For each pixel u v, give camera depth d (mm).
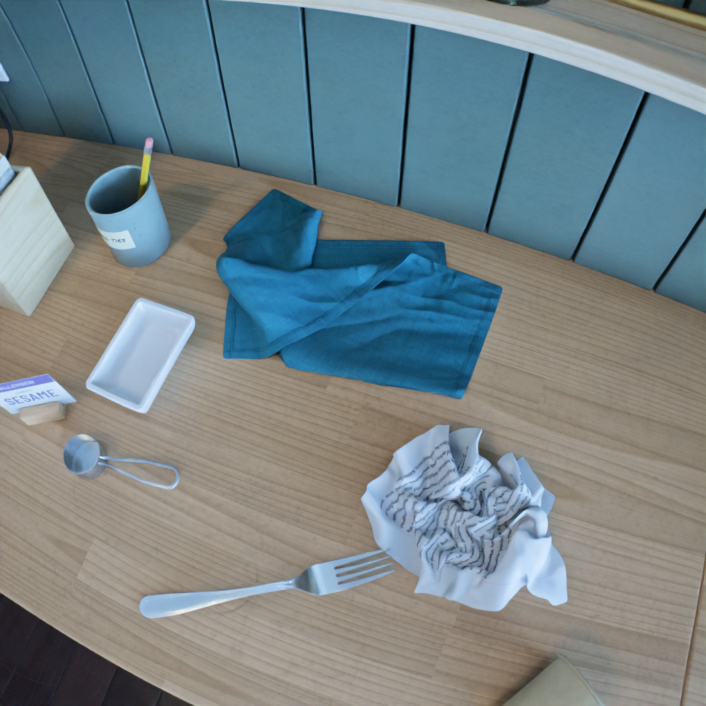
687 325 526
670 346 513
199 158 622
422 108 462
